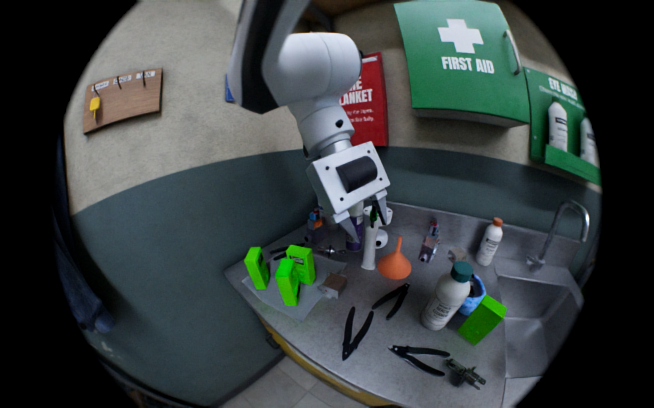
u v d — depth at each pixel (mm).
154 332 197
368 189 253
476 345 138
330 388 534
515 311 212
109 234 137
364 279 383
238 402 361
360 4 300
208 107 310
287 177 595
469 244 402
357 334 235
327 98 214
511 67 104
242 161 438
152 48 106
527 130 188
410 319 250
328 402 443
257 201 507
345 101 490
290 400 446
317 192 271
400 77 393
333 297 337
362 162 233
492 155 301
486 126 285
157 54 129
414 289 324
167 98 210
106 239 128
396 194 551
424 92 279
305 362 423
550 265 159
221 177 393
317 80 152
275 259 469
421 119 411
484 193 349
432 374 125
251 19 51
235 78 115
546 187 178
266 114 464
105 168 118
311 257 365
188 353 275
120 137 138
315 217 530
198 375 275
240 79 113
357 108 476
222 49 266
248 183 469
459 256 358
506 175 283
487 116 217
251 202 489
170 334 242
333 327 262
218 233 407
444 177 426
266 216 547
